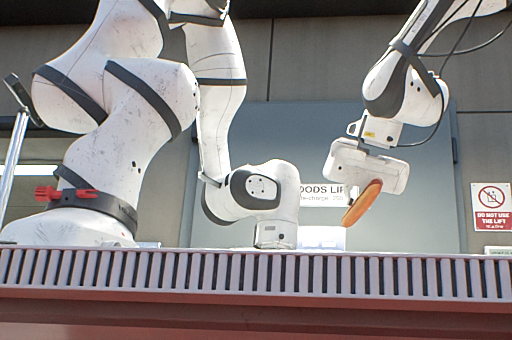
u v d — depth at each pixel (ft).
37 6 8.129
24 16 8.328
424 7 2.982
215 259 1.584
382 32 7.795
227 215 3.562
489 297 1.466
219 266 1.565
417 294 1.485
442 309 1.541
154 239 6.947
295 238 3.554
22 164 12.340
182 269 1.571
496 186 6.744
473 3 2.903
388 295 1.488
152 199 7.162
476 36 7.611
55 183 13.314
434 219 6.476
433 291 1.484
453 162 6.784
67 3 8.042
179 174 7.261
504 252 6.351
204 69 3.316
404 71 3.079
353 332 1.668
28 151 12.001
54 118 2.564
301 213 6.673
